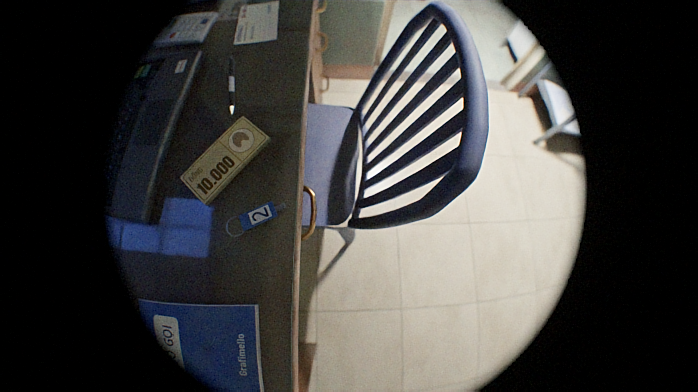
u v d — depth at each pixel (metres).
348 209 0.645
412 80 0.441
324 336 0.912
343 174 0.682
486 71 1.394
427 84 0.392
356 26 0.958
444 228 1.071
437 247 1.043
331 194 0.661
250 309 0.256
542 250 1.053
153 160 0.298
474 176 0.253
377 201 0.510
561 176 1.190
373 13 0.891
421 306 0.963
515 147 1.227
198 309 0.252
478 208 1.107
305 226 0.643
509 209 1.113
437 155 1.185
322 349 0.896
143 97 0.331
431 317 0.949
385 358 0.893
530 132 1.267
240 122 0.333
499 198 1.128
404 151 1.183
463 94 0.282
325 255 1.013
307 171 0.685
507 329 0.933
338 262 1.006
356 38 1.023
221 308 0.254
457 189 0.266
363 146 0.688
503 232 1.075
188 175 0.305
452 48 1.439
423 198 0.315
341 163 0.694
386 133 0.546
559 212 1.120
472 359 0.892
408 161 0.417
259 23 0.414
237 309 0.255
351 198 0.655
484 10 1.639
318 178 0.678
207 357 0.235
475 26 1.543
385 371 0.876
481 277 1.007
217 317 0.251
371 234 1.049
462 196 1.123
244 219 0.291
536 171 1.188
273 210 0.296
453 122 0.307
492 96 1.330
